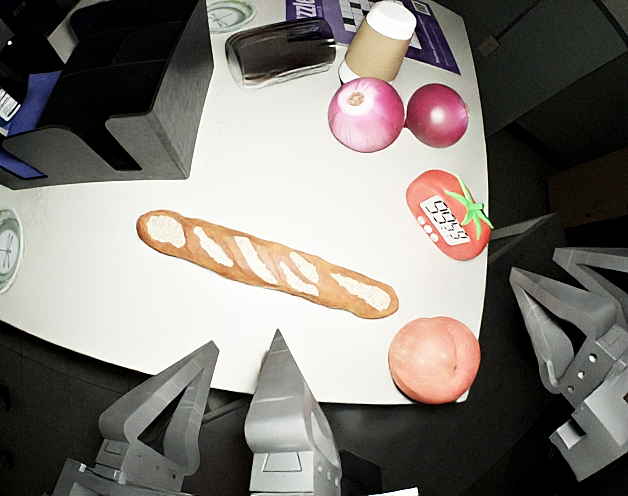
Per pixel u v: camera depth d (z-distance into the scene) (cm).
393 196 26.5
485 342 45.7
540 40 64.7
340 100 20.3
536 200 136.1
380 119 19.9
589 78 69.1
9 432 59.0
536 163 140.7
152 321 20.5
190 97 17.8
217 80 23.1
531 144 138.0
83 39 11.0
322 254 24.4
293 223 24.0
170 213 19.5
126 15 13.1
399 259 26.1
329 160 25.2
